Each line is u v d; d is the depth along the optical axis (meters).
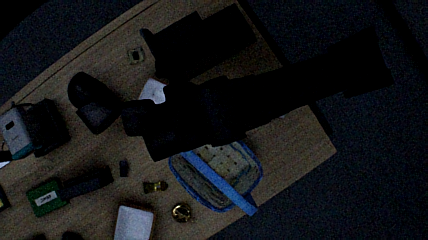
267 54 0.907
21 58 1.821
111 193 0.899
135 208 0.855
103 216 0.898
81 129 0.901
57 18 1.826
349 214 1.821
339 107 1.829
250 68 0.906
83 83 0.805
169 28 0.693
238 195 0.670
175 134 0.448
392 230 1.822
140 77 0.904
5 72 1.819
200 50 0.694
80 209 0.898
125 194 0.899
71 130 0.901
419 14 1.591
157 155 0.448
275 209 1.819
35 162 0.899
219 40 0.790
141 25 0.906
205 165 0.671
